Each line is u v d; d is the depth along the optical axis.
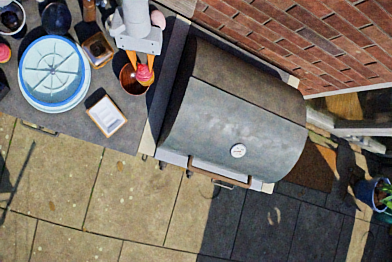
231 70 1.145
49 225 1.852
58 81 1.064
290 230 2.645
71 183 1.909
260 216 2.510
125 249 2.062
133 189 2.074
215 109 1.080
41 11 1.046
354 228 2.978
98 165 1.977
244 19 1.177
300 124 1.253
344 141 2.926
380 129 2.154
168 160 1.258
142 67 0.985
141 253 2.107
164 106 1.251
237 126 1.127
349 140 2.811
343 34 1.052
